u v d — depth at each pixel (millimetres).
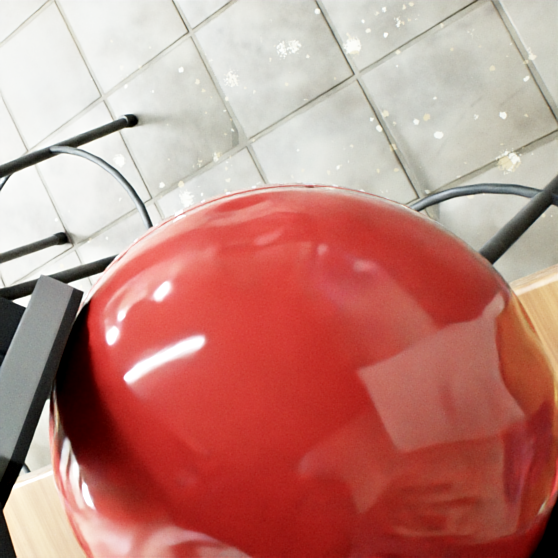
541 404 114
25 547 684
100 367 121
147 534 118
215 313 113
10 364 115
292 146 1451
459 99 1288
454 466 108
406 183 1356
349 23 1358
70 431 127
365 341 108
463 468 108
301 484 108
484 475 109
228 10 1470
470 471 109
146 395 116
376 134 1367
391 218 118
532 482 113
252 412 109
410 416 107
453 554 111
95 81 1656
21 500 677
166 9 1537
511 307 117
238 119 1499
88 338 125
